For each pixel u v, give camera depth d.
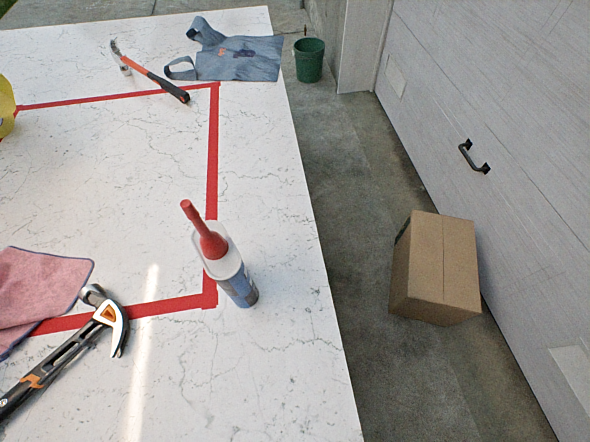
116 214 0.607
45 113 0.808
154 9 2.968
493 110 1.011
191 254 0.550
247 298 0.447
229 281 0.362
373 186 1.590
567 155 0.780
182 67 0.924
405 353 1.121
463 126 1.178
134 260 0.546
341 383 0.425
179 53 0.974
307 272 0.523
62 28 1.103
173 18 1.127
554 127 0.804
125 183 0.655
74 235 0.581
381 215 1.482
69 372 0.442
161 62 0.945
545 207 0.869
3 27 2.824
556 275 0.867
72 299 0.503
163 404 0.416
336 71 2.082
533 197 0.904
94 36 1.059
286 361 0.443
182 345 0.460
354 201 1.536
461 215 1.280
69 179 0.666
